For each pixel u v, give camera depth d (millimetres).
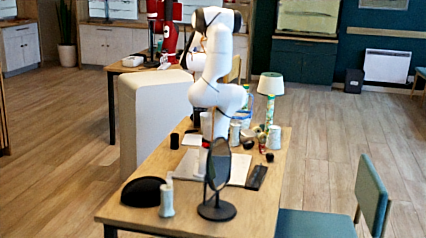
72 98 5430
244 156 2104
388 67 6148
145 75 3089
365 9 6052
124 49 6630
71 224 2826
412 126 4948
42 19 7218
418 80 6192
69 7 7041
